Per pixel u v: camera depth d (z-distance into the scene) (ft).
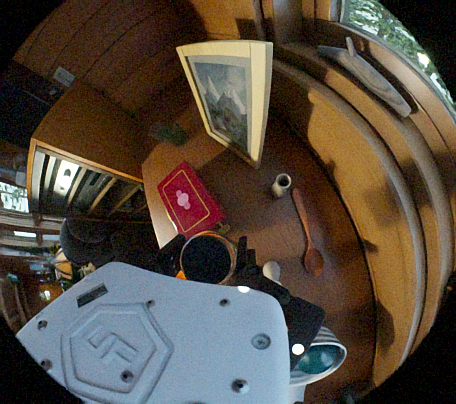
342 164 0.528
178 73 1.664
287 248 0.796
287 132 0.950
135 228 3.771
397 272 0.212
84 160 0.868
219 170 1.086
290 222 0.826
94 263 2.848
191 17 0.649
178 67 1.557
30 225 1.787
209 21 0.575
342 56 0.208
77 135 0.800
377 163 0.265
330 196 0.754
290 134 0.938
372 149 0.270
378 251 0.378
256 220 0.910
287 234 0.817
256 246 0.872
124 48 0.850
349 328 0.405
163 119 1.541
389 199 0.245
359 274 0.538
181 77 1.759
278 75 0.504
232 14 0.328
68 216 1.301
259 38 0.406
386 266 0.303
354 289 0.520
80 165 0.875
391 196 0.233
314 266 0.680
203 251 0.336
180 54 0.472
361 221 0.562
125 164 1.422
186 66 0.545
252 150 0.802
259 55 0.266
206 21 0.597
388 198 0.250
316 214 0.771
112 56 0.855
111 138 1.309
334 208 0.729
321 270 0.632
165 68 1.481
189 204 0.867
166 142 1.396
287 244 0.802
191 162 1.202
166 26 0.814
